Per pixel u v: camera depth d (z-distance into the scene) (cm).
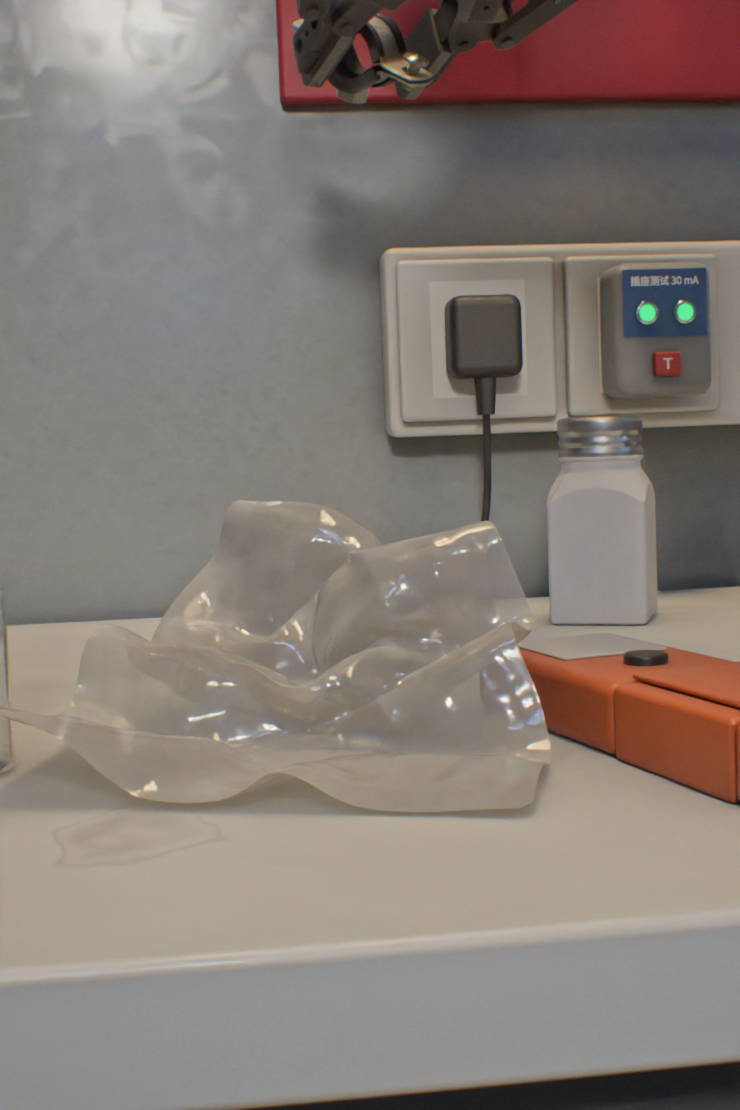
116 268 73.6
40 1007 23.9
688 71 75.1
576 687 39.1
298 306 74.9
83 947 24.8
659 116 76.4
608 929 25.1
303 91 72.8
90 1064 24.1
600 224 76.5
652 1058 25.3
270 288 74.7
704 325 70.3
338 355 75.4
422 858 29.4
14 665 58.5
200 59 73.2
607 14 74.4
